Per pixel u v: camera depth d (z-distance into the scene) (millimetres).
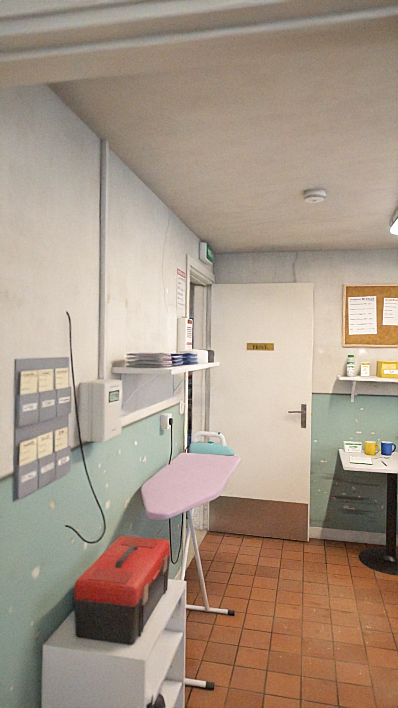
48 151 1534
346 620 2834
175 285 3009
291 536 3967
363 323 3926
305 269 4026
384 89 1514
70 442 1711
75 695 1511
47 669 1529
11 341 1361
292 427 3953
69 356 1691
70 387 1671
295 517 3957
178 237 3056
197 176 2298
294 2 758
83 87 1528
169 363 2152
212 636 2654
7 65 920
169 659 1773
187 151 2007
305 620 2825
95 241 1878
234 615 2856
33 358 1463
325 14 784
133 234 2279
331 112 1662
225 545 3859
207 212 2907
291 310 3940
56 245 1591
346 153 2005
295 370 3940
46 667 1530
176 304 3040
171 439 2769
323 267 3997
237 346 4050
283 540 3979
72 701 1514
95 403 1747
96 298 1896
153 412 2628
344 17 779
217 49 878
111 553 1772
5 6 835
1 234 1309
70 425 1709
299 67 1401
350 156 2036
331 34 833
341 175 2258
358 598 3084
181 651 1944
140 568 1657
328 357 4000
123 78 1472
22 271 1406
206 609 2877
